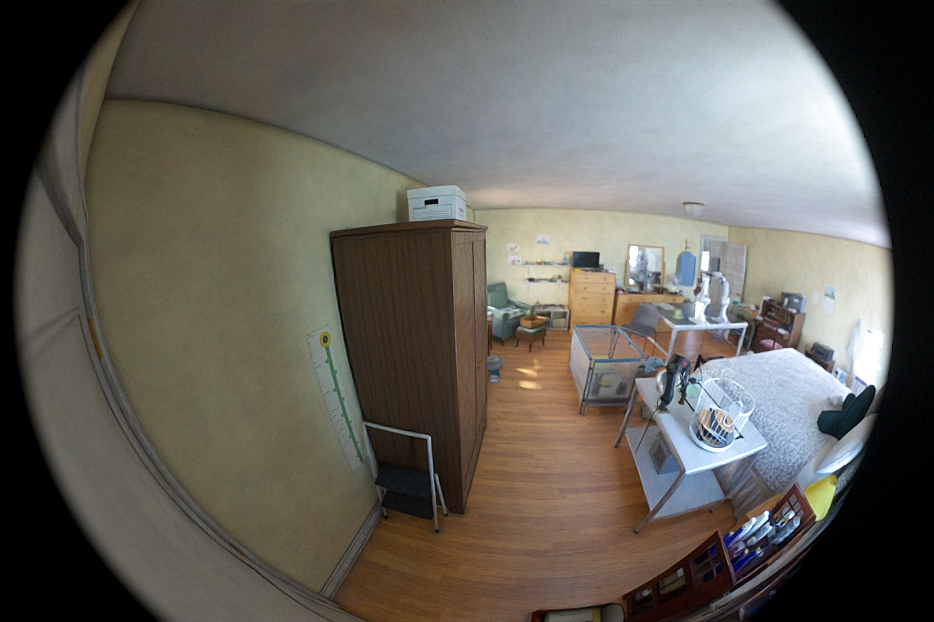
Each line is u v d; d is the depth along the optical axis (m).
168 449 0.310
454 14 0.317
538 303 4.955
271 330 0.806
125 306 0.260
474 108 0.825
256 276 0.736
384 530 1.255
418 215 1.637
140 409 0.260
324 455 1.013
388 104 0.743
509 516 1.364
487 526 1.298
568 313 4.651
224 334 0.601
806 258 1.191
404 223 0.982
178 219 0.413
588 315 4.445
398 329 1.129
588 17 0.264
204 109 0.379
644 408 2.085
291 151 0.812
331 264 1.156
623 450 1.757
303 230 0.956
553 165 1.632
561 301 4.995
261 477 0.628
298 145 0.841
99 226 0.154
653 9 0.156
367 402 1.307
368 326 1.169
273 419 0.762
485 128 1.031
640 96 0.534
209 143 0.449
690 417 1.080
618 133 0.895
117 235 0.219
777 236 1.903
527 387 3.062
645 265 4.274
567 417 2.397
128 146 0.175
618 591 0.537
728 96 0.285
